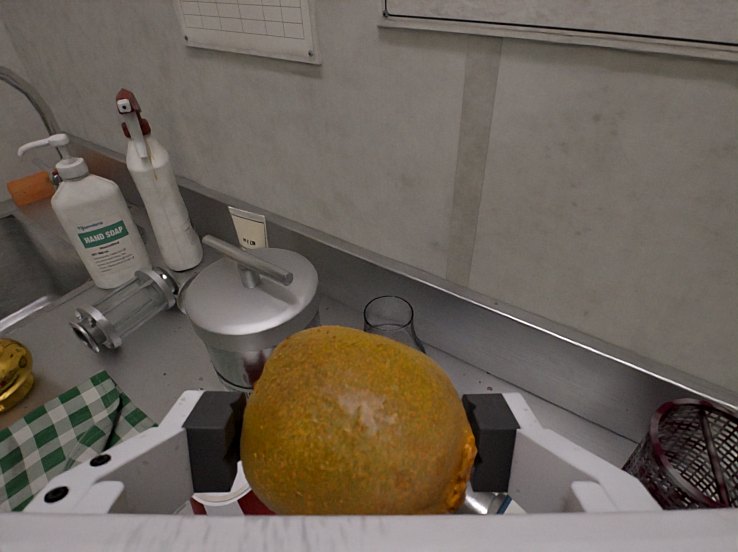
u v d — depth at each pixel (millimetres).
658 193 316
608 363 396
